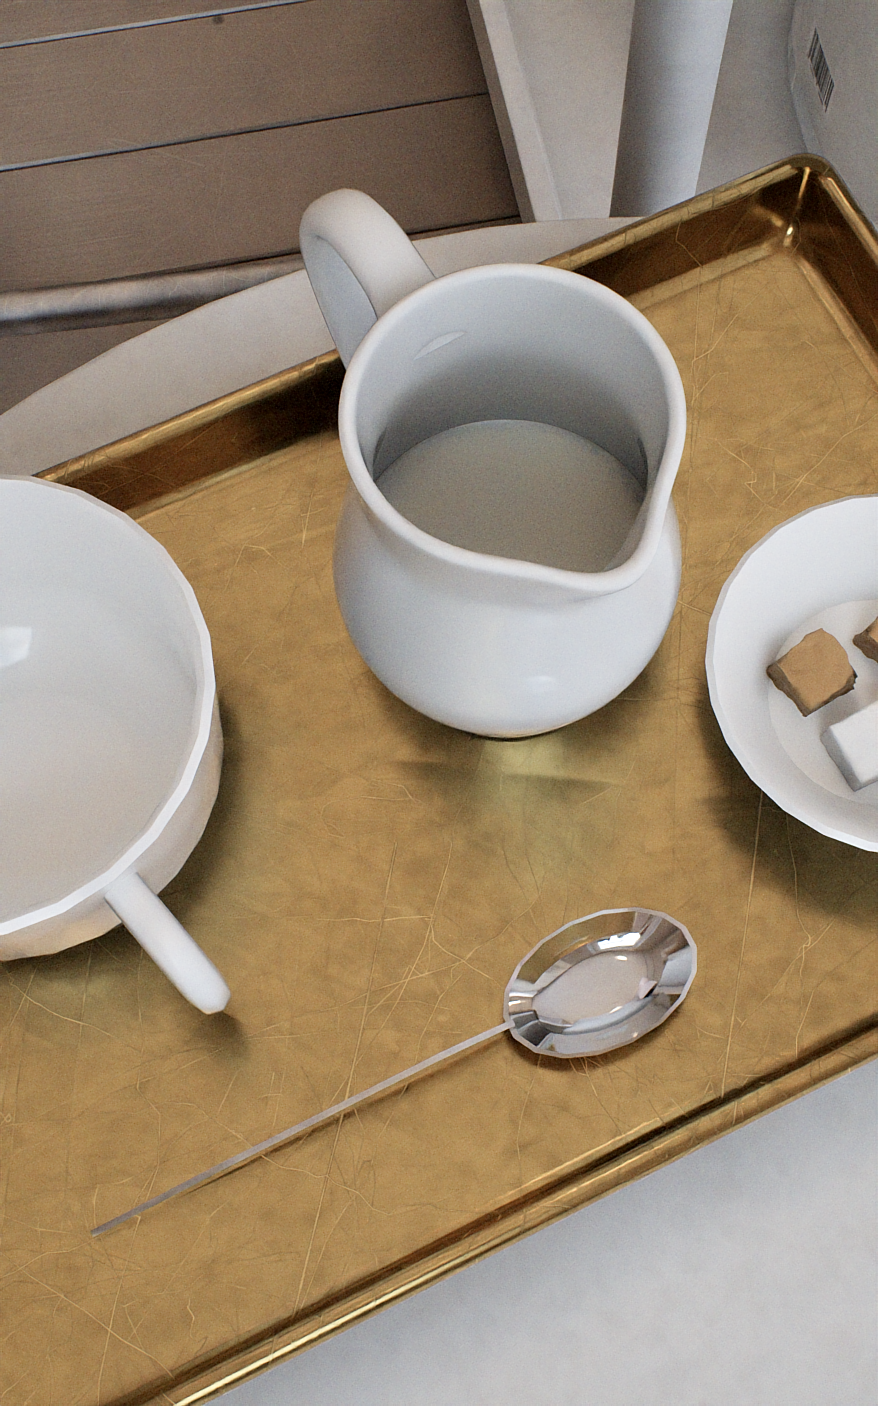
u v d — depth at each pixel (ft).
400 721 1.212
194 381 1.335
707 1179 1.118
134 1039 1.136
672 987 1.123
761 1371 1.077
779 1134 1.127
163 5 3.245
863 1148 1.123
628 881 1.169
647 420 0.975
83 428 1.321
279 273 2.843
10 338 2.992
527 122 2.545
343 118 3.147
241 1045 1.133
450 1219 1.093
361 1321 1.003
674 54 1.615
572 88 2.654
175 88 3.176
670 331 1.321
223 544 1.263
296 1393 1.076
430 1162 1.105
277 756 1.204
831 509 1.169
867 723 1.152
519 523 1.127
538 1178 1.100
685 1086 1.120
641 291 1.326
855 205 1.265
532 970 1.130
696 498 1.271
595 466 1.141
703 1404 1.071
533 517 1.129
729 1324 1.087
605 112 2.637
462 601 0.958
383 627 1.036
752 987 1.142
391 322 0.946
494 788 1.193
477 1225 1.084
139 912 0.966
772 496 1.270
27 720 1.189
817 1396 1.071
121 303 2.784
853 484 1.273
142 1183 1.103
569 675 1.032
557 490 1.136
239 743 1.208
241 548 1.262
